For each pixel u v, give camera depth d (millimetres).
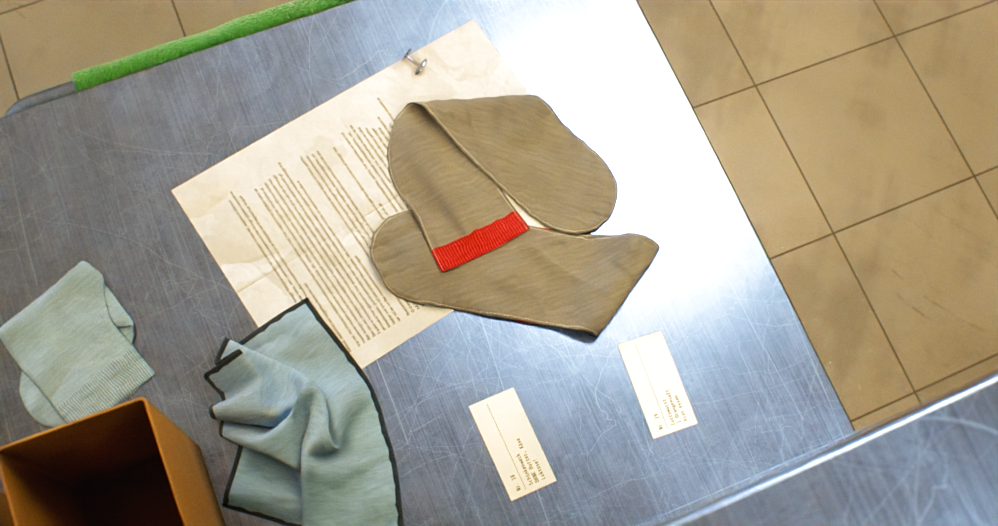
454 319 907
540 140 959
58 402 856
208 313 893
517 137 954
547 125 961
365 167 943
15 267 892
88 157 927
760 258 945
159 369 875
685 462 885
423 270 910
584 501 869
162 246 907
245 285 902
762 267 943
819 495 321
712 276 936
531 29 997
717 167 969
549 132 961
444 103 952
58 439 690
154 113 944
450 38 988
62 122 935
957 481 326
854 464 325
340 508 847
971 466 327
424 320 905
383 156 947
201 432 862
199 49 1058
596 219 942
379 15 990
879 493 323
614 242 925
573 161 957
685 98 988
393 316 904
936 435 330
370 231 925
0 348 870
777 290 937
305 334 889
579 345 909
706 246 945
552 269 922
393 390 885
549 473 873
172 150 934
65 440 698
